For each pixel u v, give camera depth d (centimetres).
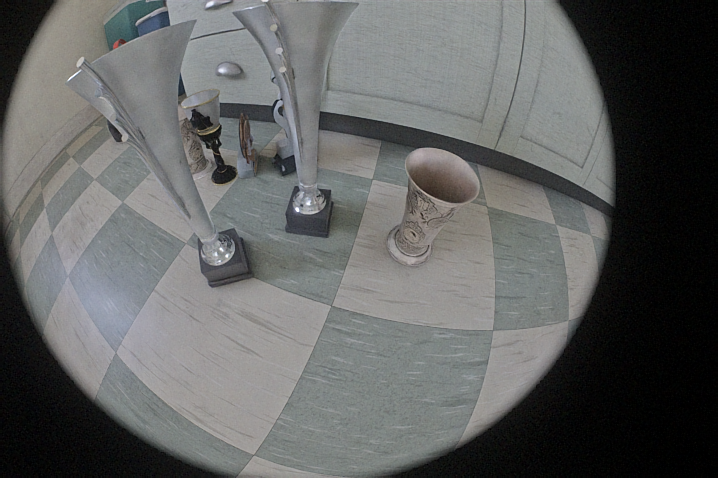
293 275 36.4
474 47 31.4
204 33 51.0
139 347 23.6
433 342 24.7
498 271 30.8
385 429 14.8
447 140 54.9
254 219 45.6
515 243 34.1
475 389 15.4
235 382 22.3
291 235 42.5
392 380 21.4
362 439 13.9
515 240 34.7
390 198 47.7
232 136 70.3
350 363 24.6
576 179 29.6
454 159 29.9
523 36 22.6
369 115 52.1
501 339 20.6
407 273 34.7
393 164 56.0
